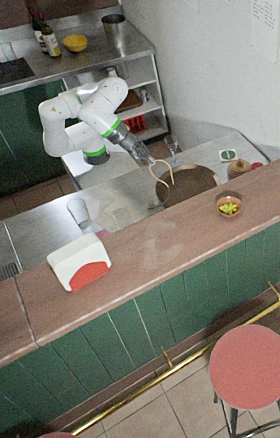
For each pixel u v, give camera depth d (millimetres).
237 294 2481
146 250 1656
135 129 3710
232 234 1717
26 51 3100
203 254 1648
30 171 3273
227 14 2138
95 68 3029
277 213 1800
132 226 1738
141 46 3201
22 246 1931
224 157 2363
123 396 2360
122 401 2144
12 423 1977
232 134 2517
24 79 2854
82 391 2152
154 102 3635
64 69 2953
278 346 1778
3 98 2842
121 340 2102
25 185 3402
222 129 2800
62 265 1426
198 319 2390
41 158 3265
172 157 2364
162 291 2008
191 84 2932
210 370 1715
